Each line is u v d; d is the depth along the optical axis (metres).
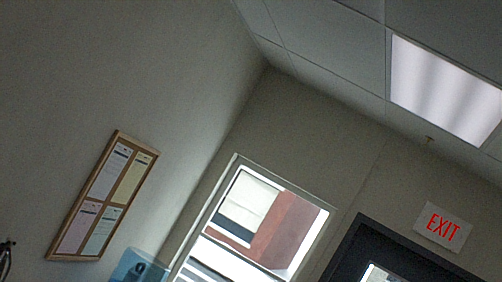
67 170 2.828
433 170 4.344
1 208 2.483
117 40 2.669
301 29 3.287
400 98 3.520
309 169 4.483
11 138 2.327
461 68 2.514
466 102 2.913
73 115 2.651
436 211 4.250
